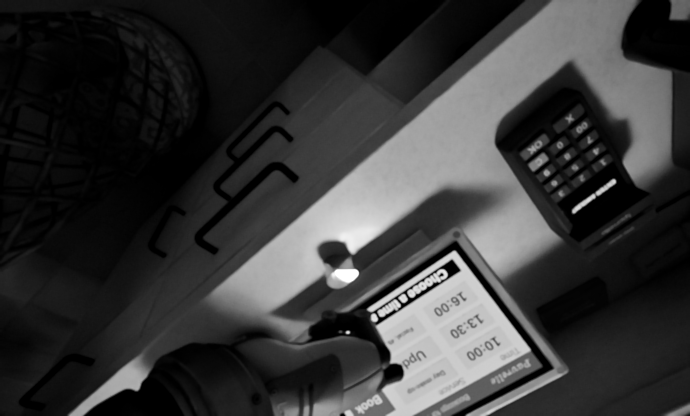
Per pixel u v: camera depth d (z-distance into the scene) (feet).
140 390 0.380
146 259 2.397
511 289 1.565
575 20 0.889
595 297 1.657
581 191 1.069
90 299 4.718
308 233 1.123
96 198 1.877
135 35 2.552
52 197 1.421
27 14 1.739
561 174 1.041
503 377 1.083
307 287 1.274
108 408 0.340
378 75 1.806
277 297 1.272
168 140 2.825
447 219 1.217
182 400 0.354
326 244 1.168
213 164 3.020
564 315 1.696
